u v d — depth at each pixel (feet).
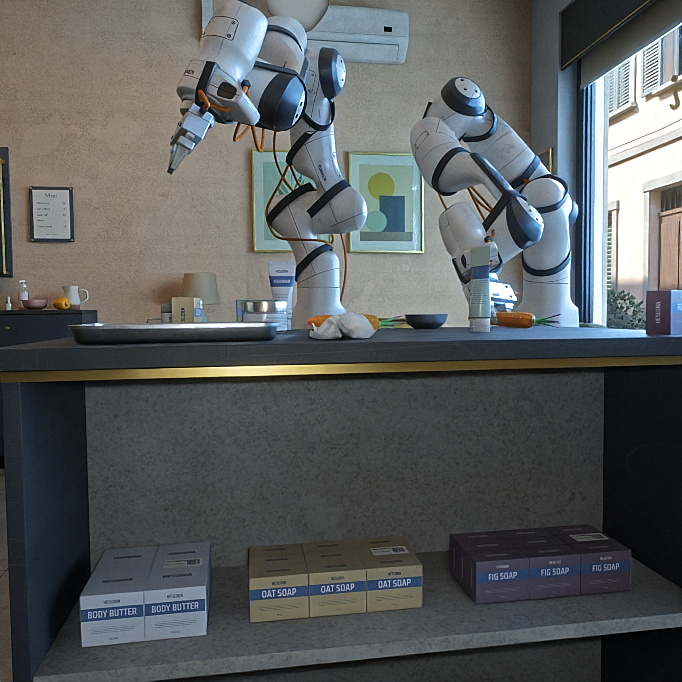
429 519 3.220
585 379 3.324
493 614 2.553
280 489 3.086
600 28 10.474
